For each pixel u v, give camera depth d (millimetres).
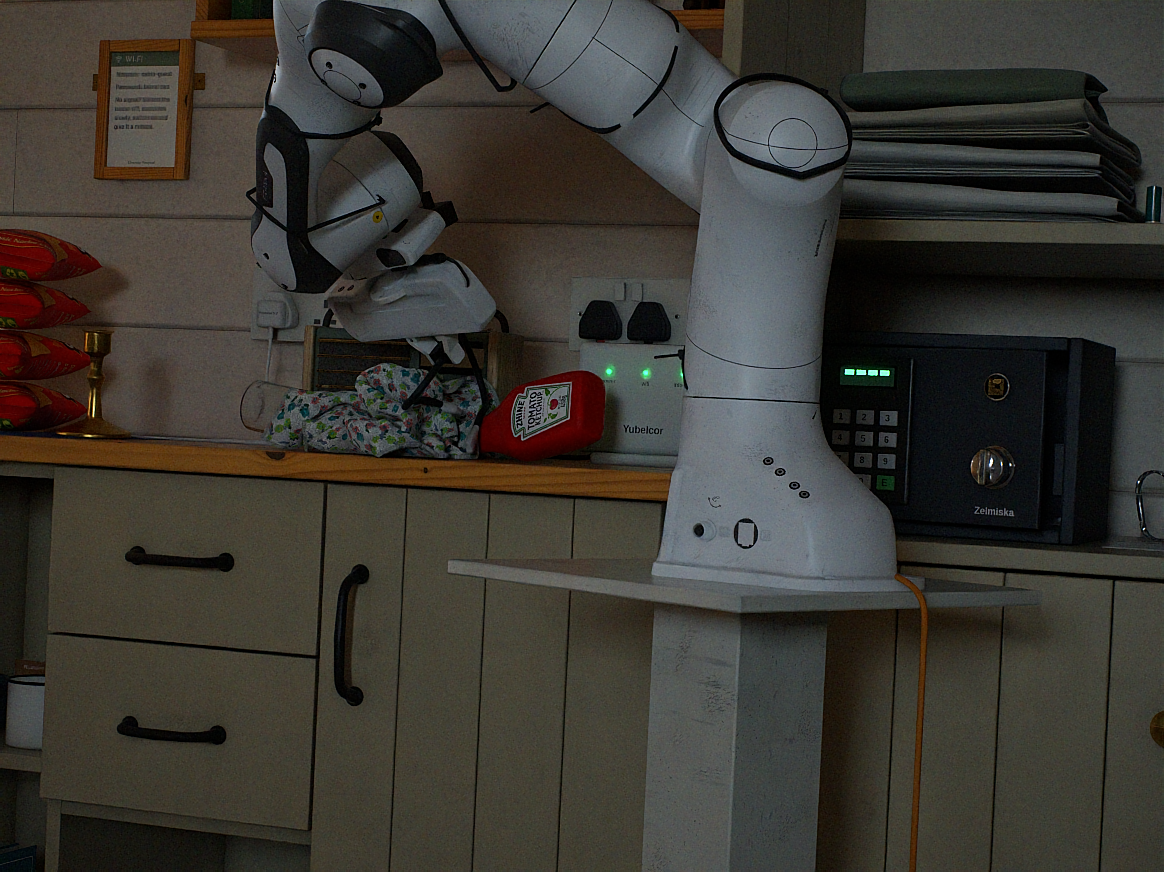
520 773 2360
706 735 1825
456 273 2346
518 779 2360
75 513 2560
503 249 2816
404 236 2329
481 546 2378
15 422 2726
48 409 2774
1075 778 2109
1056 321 2568
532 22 1796
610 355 2575
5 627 3006
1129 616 2092
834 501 1767
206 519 2498
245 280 2948
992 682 2138
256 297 2905
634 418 2562
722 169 1772
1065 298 2564
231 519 2487
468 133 2835
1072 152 2200
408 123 2865
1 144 3088
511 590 2365
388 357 2635
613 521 2325
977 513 2215
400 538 2412
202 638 2499
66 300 2819
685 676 1845
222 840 2921
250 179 2947
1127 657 2093
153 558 2469
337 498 2440
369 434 2404
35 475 2603
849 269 2595
